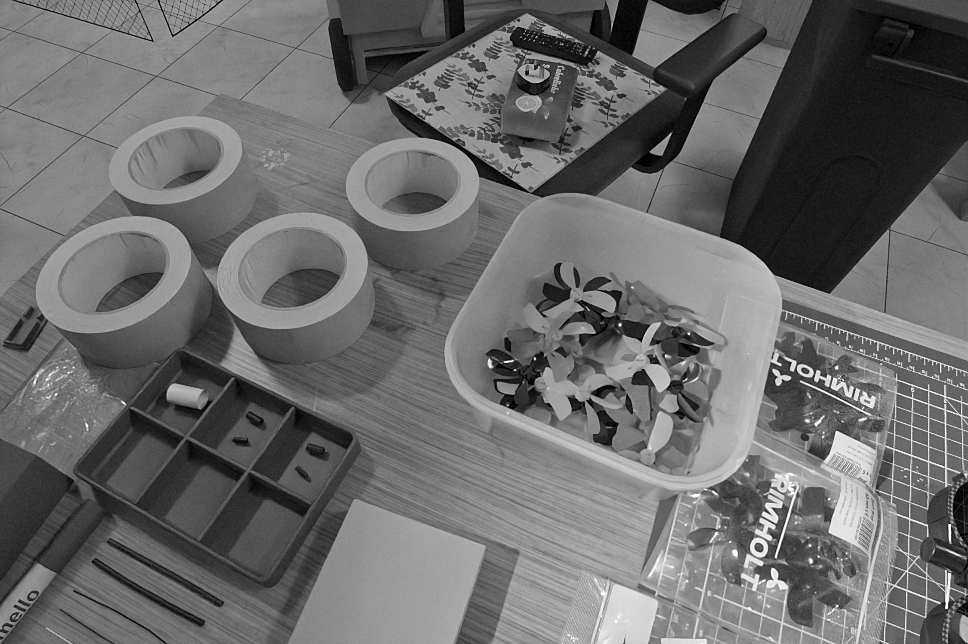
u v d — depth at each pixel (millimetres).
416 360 477
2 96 1784
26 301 496
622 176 1669
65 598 373
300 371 469
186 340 476
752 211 1148
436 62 1164
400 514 411
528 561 397
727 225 1463
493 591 386
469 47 1194
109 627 365
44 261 520
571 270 493
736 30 912
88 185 1588
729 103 1868
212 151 563
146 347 451
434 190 572
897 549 404
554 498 420
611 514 415
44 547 390
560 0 1706
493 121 1071
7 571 377
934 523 409
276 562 370
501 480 426
